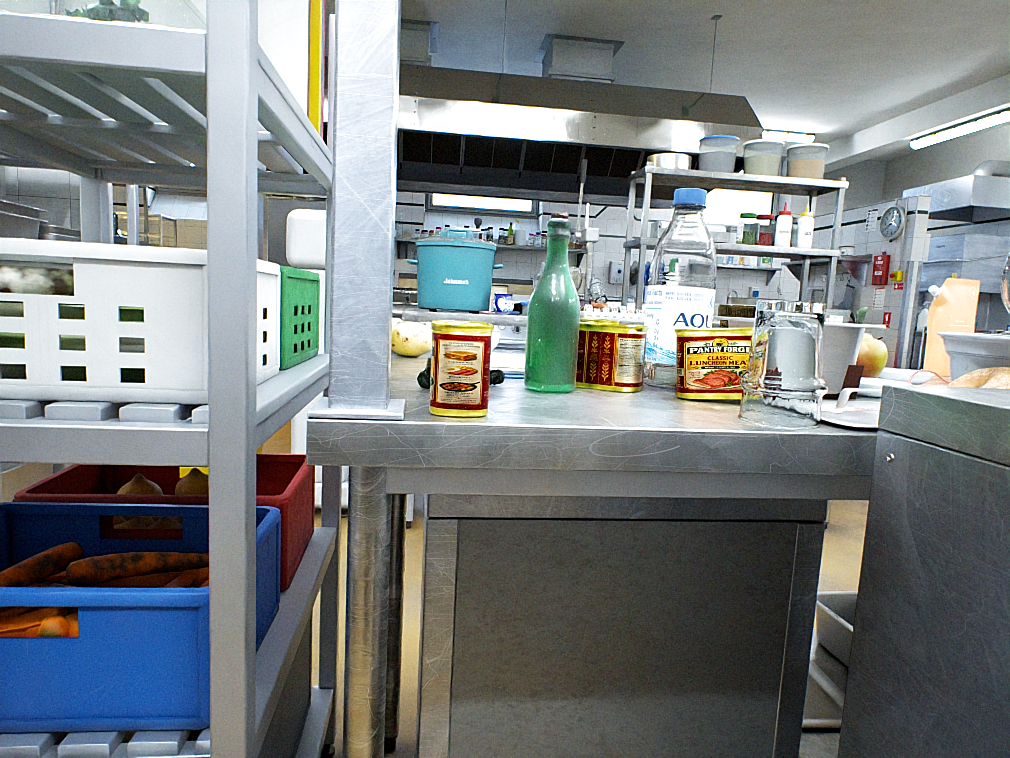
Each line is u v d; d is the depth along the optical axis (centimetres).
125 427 58.1
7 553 88.5
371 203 54.2
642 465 58.4
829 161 830.9
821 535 85.4
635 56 580.3
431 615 80.4
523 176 553.5
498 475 60.8
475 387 58.4
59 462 57.8
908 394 54.7
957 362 84.1
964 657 48.2
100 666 65.7
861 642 59.4
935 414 51.8
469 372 58.1
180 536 95.8
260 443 66.4
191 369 63.5
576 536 81.4
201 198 838.7
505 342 483.4
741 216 311.5
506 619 81.7
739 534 84.0
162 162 112.0
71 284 68.9
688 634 85.0
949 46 525.9
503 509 79.8
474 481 60.6
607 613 83.2
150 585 83.6
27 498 91.8
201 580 87.6
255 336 60.4
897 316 579.7
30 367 61.5
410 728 145.6
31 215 204.9
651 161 296.3
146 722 66.5
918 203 560.9
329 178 105.1
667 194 575.3
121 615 65.3
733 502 83.3
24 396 61.4
